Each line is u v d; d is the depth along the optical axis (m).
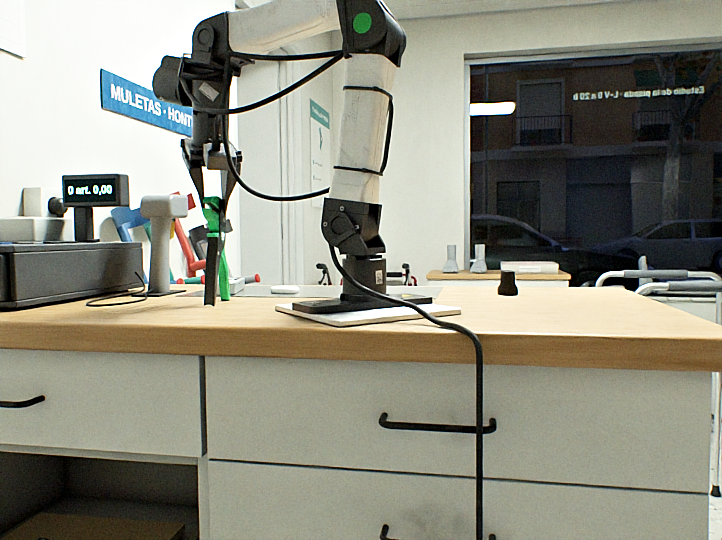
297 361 0.722
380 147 0.802
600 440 0.658
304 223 3.306
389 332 0.668
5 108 1.208
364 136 0.780
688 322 0.701
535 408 0.670
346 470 0.719
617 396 0.651
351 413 0.713
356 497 0.718
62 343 0.751
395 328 0.679
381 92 0.774
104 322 0.750
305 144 3.324
